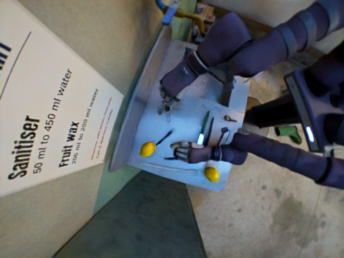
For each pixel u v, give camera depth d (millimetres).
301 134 1401
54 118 145
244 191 1352
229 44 186
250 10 1073
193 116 561
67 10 114
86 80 184
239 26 170
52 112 140
